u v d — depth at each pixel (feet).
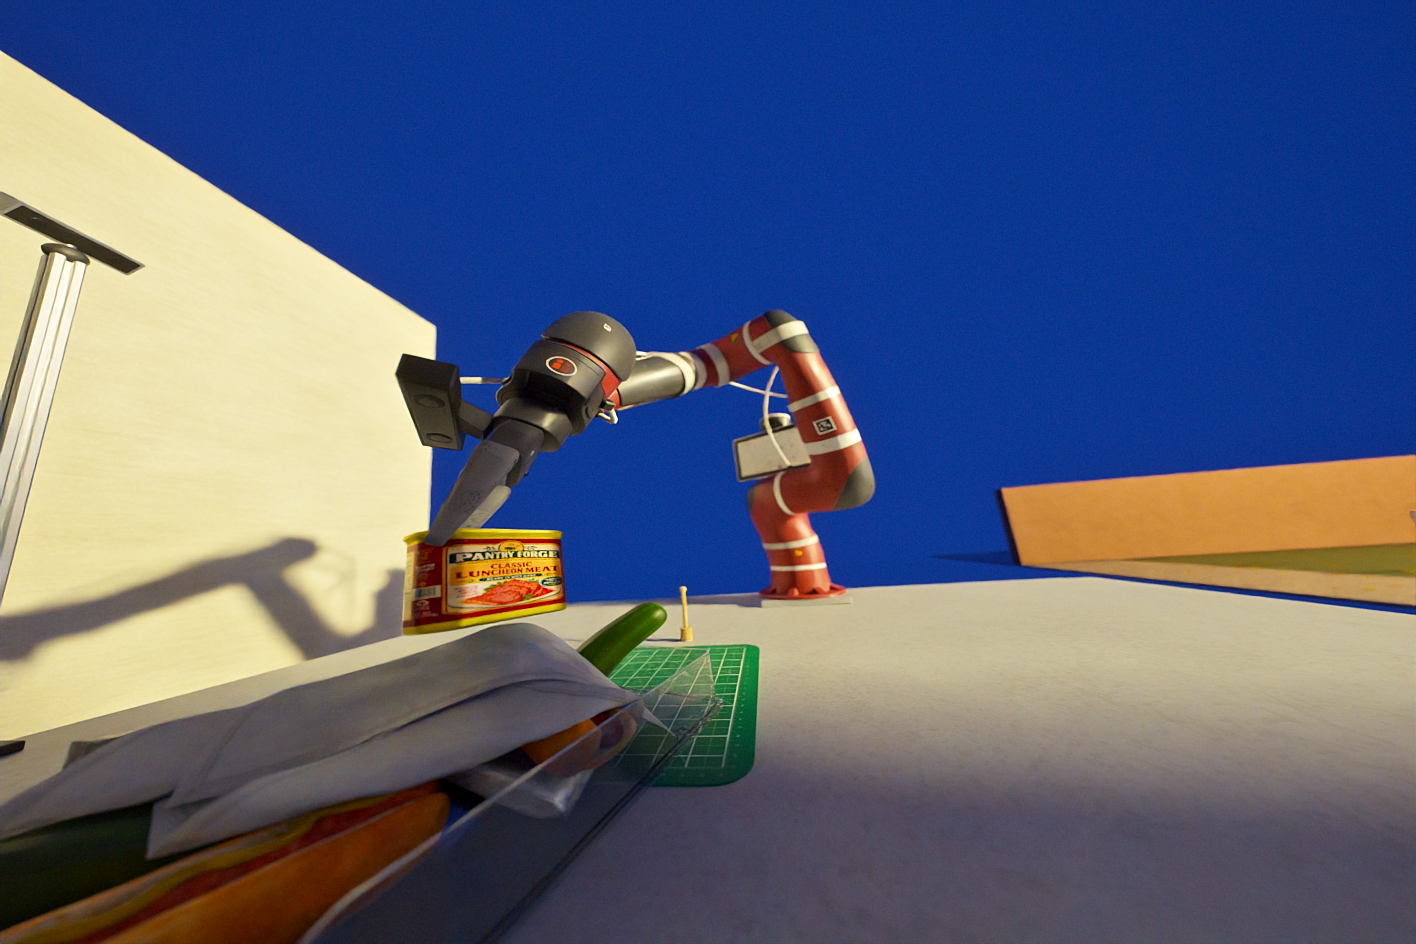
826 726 0.924
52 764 1.005
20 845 0.498
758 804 0.668
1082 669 1.163
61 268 1.319
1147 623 1.600
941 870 0.515
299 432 3.700
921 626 1.807
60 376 2.452
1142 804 0.607
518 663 0.787
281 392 3.602
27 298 2.377
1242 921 0.426
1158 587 2.351
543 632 0.956
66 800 0.542
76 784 0.556
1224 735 0.776
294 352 3.753
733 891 0.505
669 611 2.703
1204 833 0.545
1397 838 0.515
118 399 2.665
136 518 2.669
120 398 2.674
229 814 0.496
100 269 2.668
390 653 2.005
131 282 2.797
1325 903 0.439
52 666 2.287
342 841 0.493
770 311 2.003
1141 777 0.669
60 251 1.321
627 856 0.574
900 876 0.510
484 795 0.633
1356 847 0.506
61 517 2.386
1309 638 1.293
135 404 2.736
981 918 0.448
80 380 2.524
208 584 2.964
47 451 2.370
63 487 2.407
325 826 0.515
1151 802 0.610
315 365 3.921
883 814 0.624
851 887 0.499
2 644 2.150
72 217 2.583
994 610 2.035
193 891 0.431
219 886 0.440
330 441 3.959
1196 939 0.411
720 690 1.180
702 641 1.809
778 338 1.968
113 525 2.571
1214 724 0.818
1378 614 1.505
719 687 1.205
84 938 0.383
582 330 1.096
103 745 0.617
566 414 1.057
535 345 0.944
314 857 0.472
